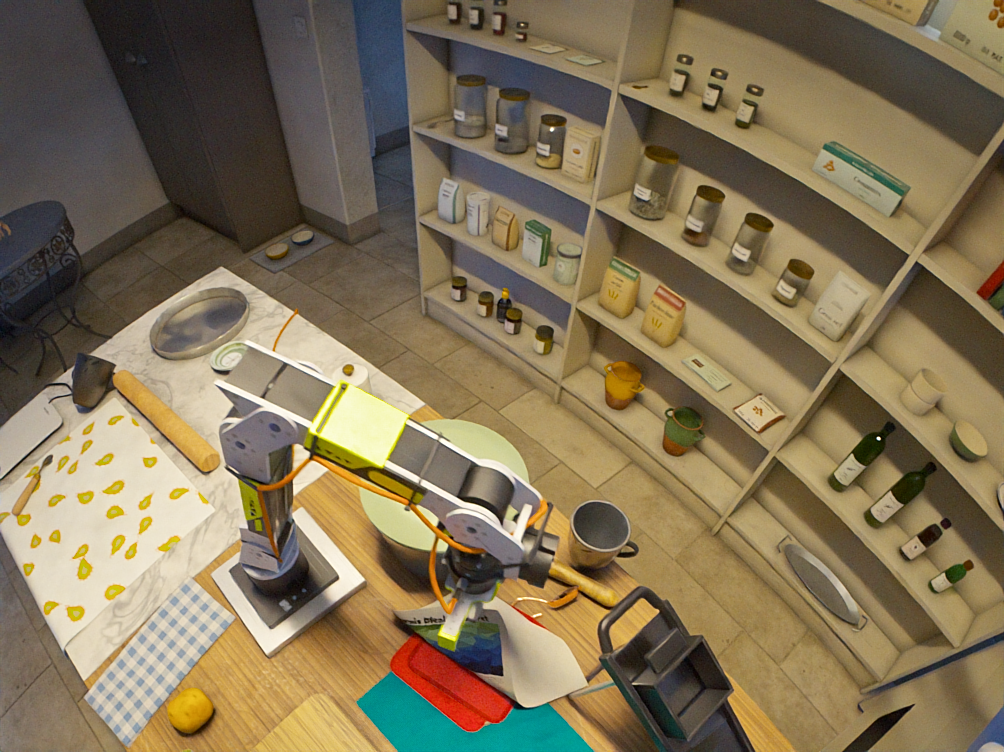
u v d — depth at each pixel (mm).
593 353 1839
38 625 1831
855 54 537
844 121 655
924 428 978
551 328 1809
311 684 828
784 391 1355
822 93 637
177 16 1094
